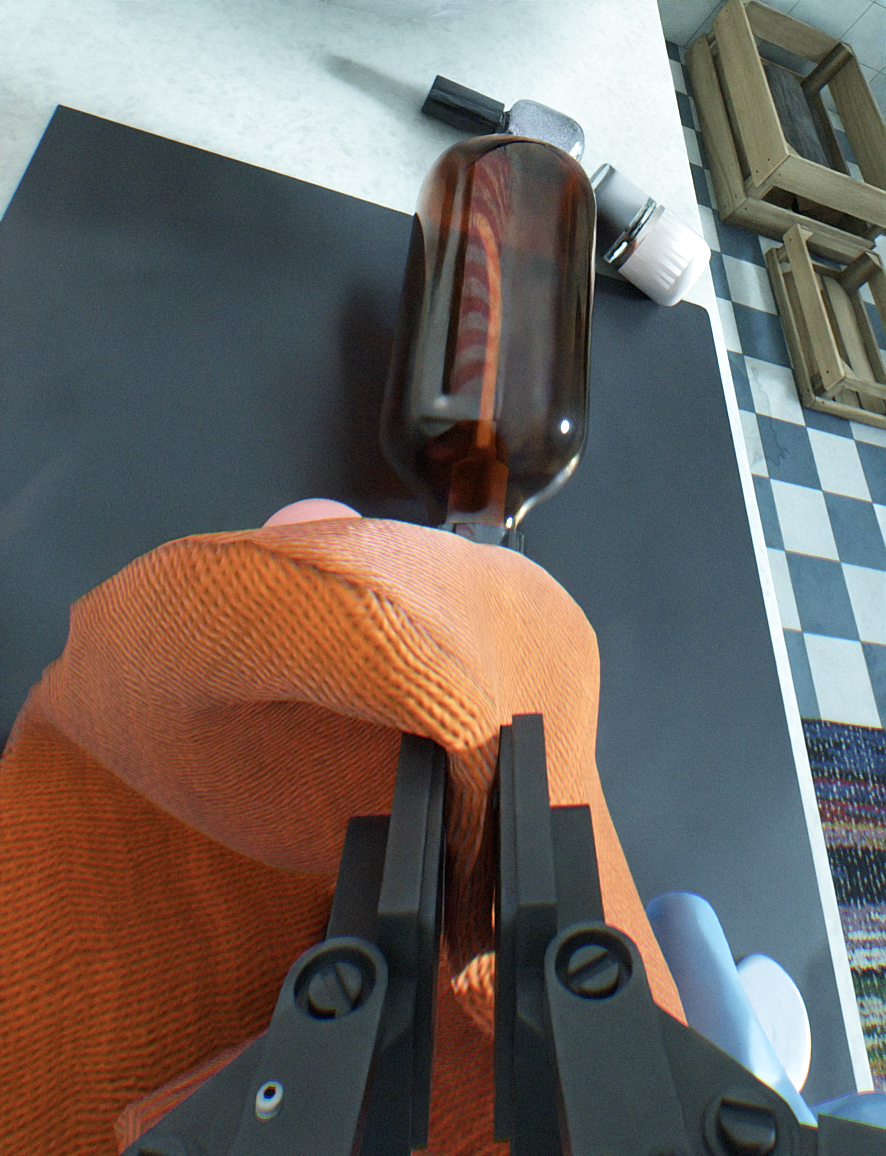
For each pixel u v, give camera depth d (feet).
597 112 1.662
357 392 1.063
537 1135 0.377
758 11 6.824
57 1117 0.591
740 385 5.023
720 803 0.962
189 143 1.176
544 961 0.389
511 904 0.413
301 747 0.608
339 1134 0.324
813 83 7.234
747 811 0.971
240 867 0.717
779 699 1.074
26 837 0.670
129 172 1.102
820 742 3.857
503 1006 0.407
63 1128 0.590
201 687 0.516
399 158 1.343
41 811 0.683
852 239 6.104
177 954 0.661
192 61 1.268
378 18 1.528
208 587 0.513
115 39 1.226
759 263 5.828
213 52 1.298
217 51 1.303
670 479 1.204
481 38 1.634
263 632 0.498
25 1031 0.605
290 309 1.090
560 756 0.609
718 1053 0.373
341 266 1.166
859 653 4.263
